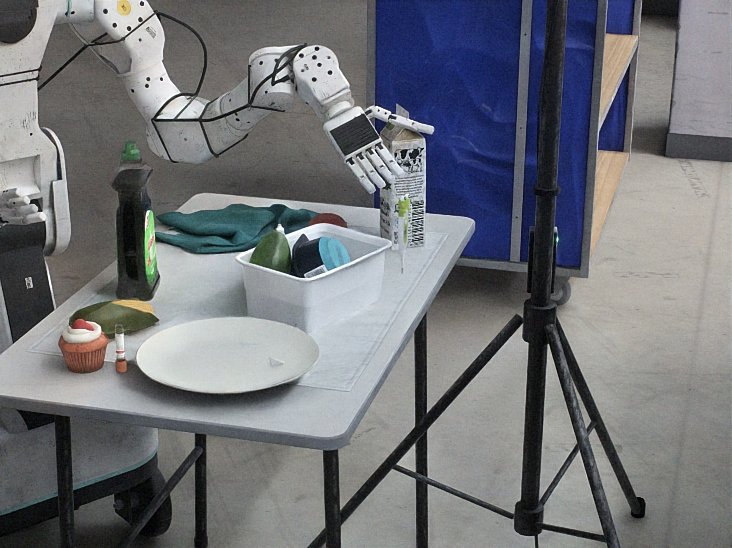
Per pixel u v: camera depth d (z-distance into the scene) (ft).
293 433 6.834
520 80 13.709
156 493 10.245
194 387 7.178
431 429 12.170
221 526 10.714
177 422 6.966
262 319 7.810
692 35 18.946
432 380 13.051
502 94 13.827
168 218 9.482
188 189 18.104
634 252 16.148
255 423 6.919
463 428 12.191
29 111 9.126
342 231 8.447
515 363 13.403
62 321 8.031
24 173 9.388
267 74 8.768
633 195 18.025
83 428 9.576
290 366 7.411
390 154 8.665
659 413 12.482
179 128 9.252
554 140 8.354
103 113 21.398
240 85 8.981
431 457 11.718
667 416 12.431
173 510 10.920
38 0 8.871
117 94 22.437
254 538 10.564
